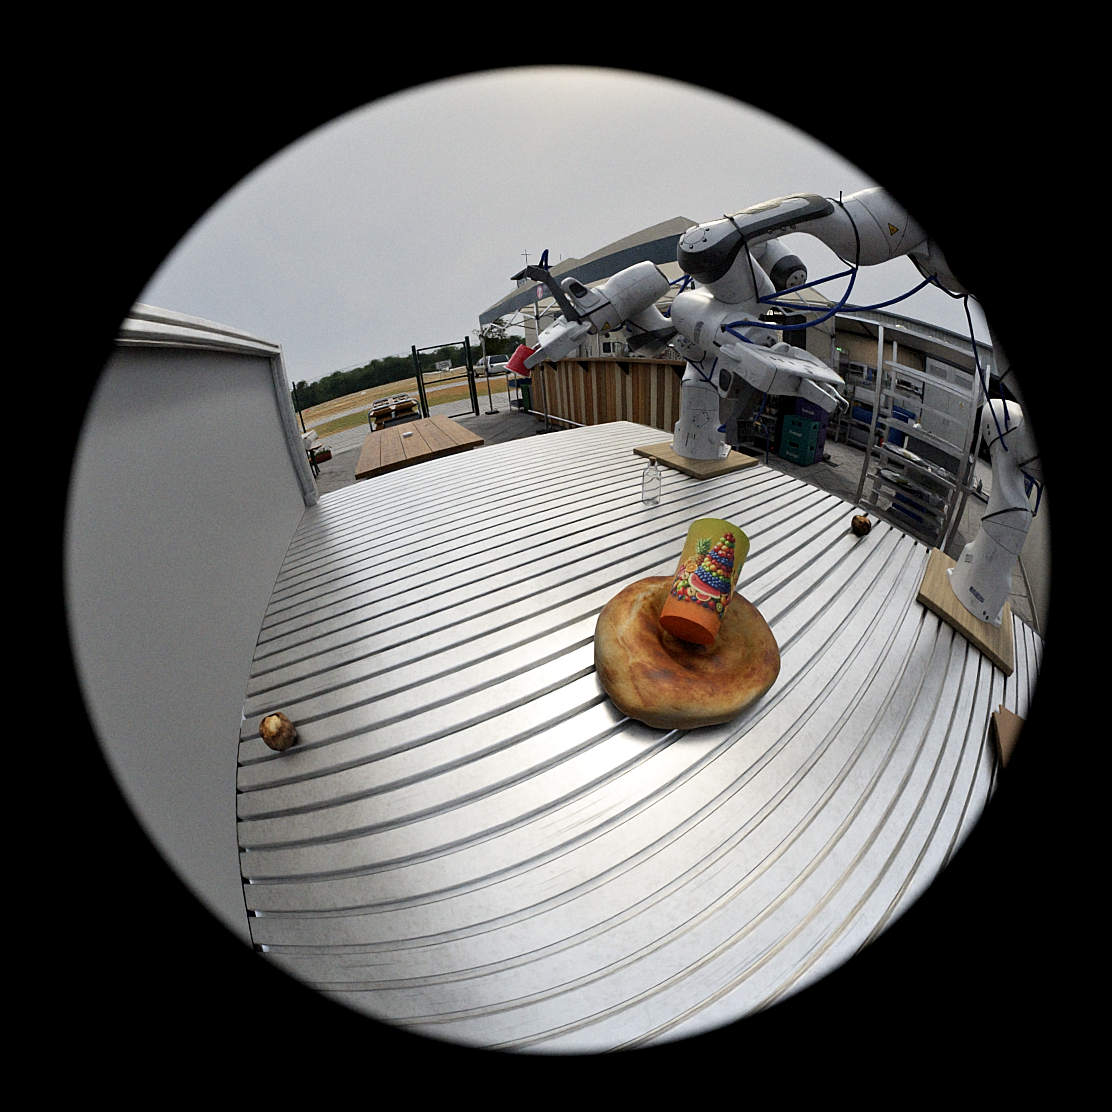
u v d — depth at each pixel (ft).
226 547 1.313
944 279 0.388
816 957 0.242
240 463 1.618
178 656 0.706
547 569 1.795
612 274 8.178
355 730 1.036
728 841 0.679
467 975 0.387
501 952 0.447
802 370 0.953
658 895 0.587
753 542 1.852
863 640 1.170
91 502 0.309
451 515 2.440
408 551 2.062
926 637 1.018
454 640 1.408
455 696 1.184
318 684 1.200
